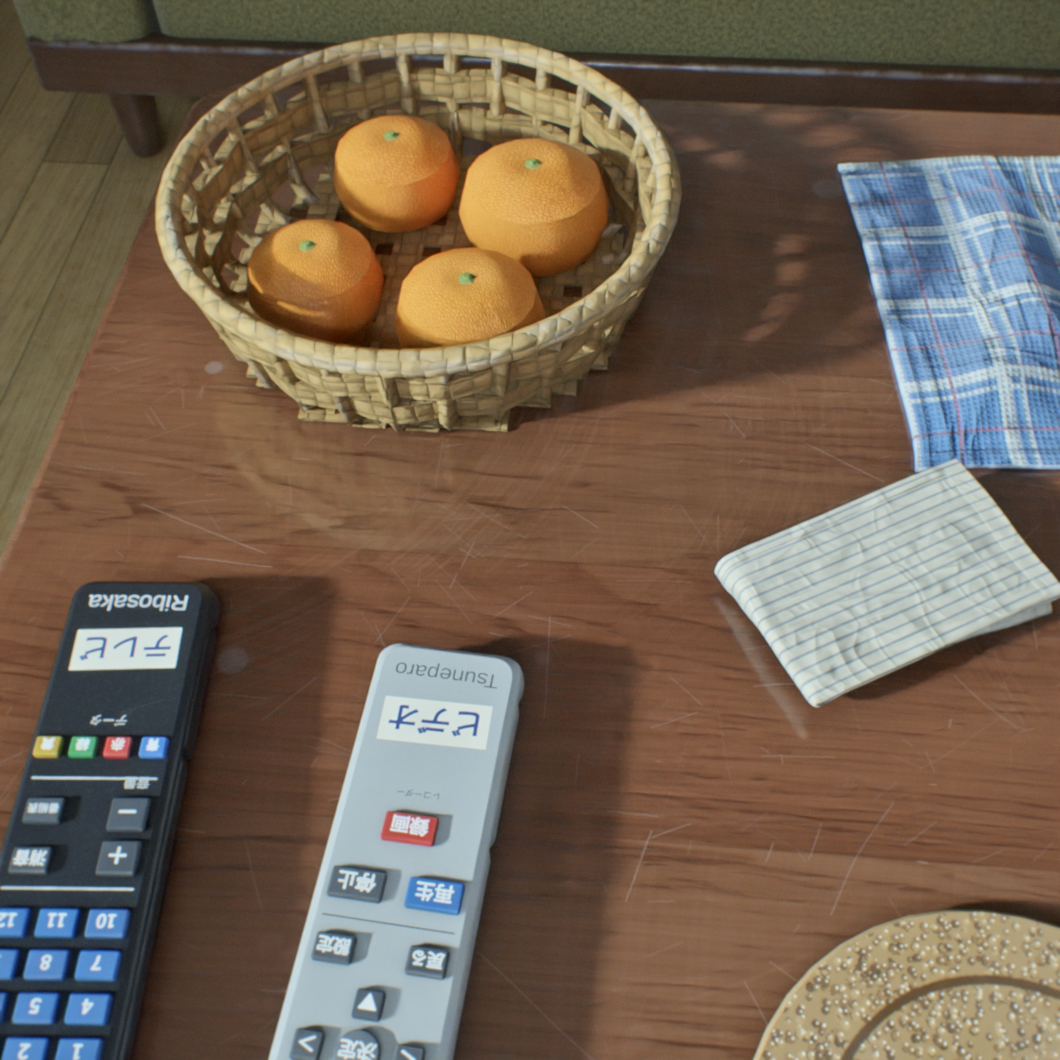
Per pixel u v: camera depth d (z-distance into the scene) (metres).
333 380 0.505
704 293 0.594
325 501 0.524
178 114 1.417
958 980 0.396
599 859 0.430
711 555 0.505
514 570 0.502
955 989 0.394
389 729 0.438
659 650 0.479
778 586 0.477
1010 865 0.427
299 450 0.540
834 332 0.578
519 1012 0.400
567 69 0.599
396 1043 0.377
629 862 0.429
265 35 1.210
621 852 0.431
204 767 0.453
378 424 0.544
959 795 0.442
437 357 0.486
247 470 0.534
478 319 0.519
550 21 1.173
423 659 0.455
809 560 0.484
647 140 0.566
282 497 0.525
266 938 0.416
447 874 0.408
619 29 1.173
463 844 0.413
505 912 0.420
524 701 0.467
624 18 1.164
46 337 1.210
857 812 0.439
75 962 0.392
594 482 0.528
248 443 0.543
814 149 0.657
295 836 0.437
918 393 0.550
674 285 0.598
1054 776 0.446
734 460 0.534
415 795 0.424
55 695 0.449
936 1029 0.387
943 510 0.497
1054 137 0.660
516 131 0.634
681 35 1.173
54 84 1.256
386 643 0.482
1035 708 0.462
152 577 0.502
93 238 1.295
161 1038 0.397
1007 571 0.480
